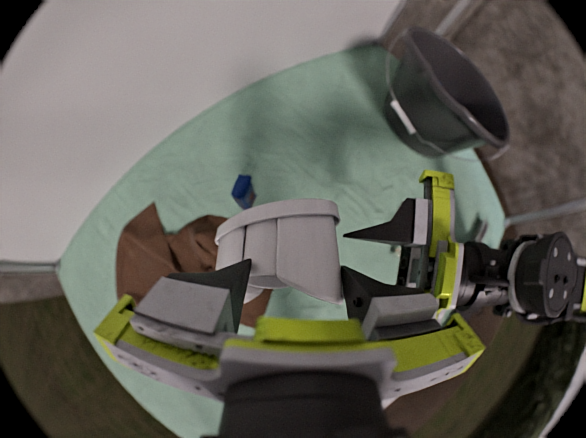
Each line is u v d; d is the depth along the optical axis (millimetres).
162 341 59
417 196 460
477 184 512
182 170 393
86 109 167
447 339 71
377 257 422
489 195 519
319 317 388
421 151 439
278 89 451
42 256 220
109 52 127
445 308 121
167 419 281
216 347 58
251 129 426
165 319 63
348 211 427
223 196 397
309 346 53
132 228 348
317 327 58
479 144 296
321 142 443
